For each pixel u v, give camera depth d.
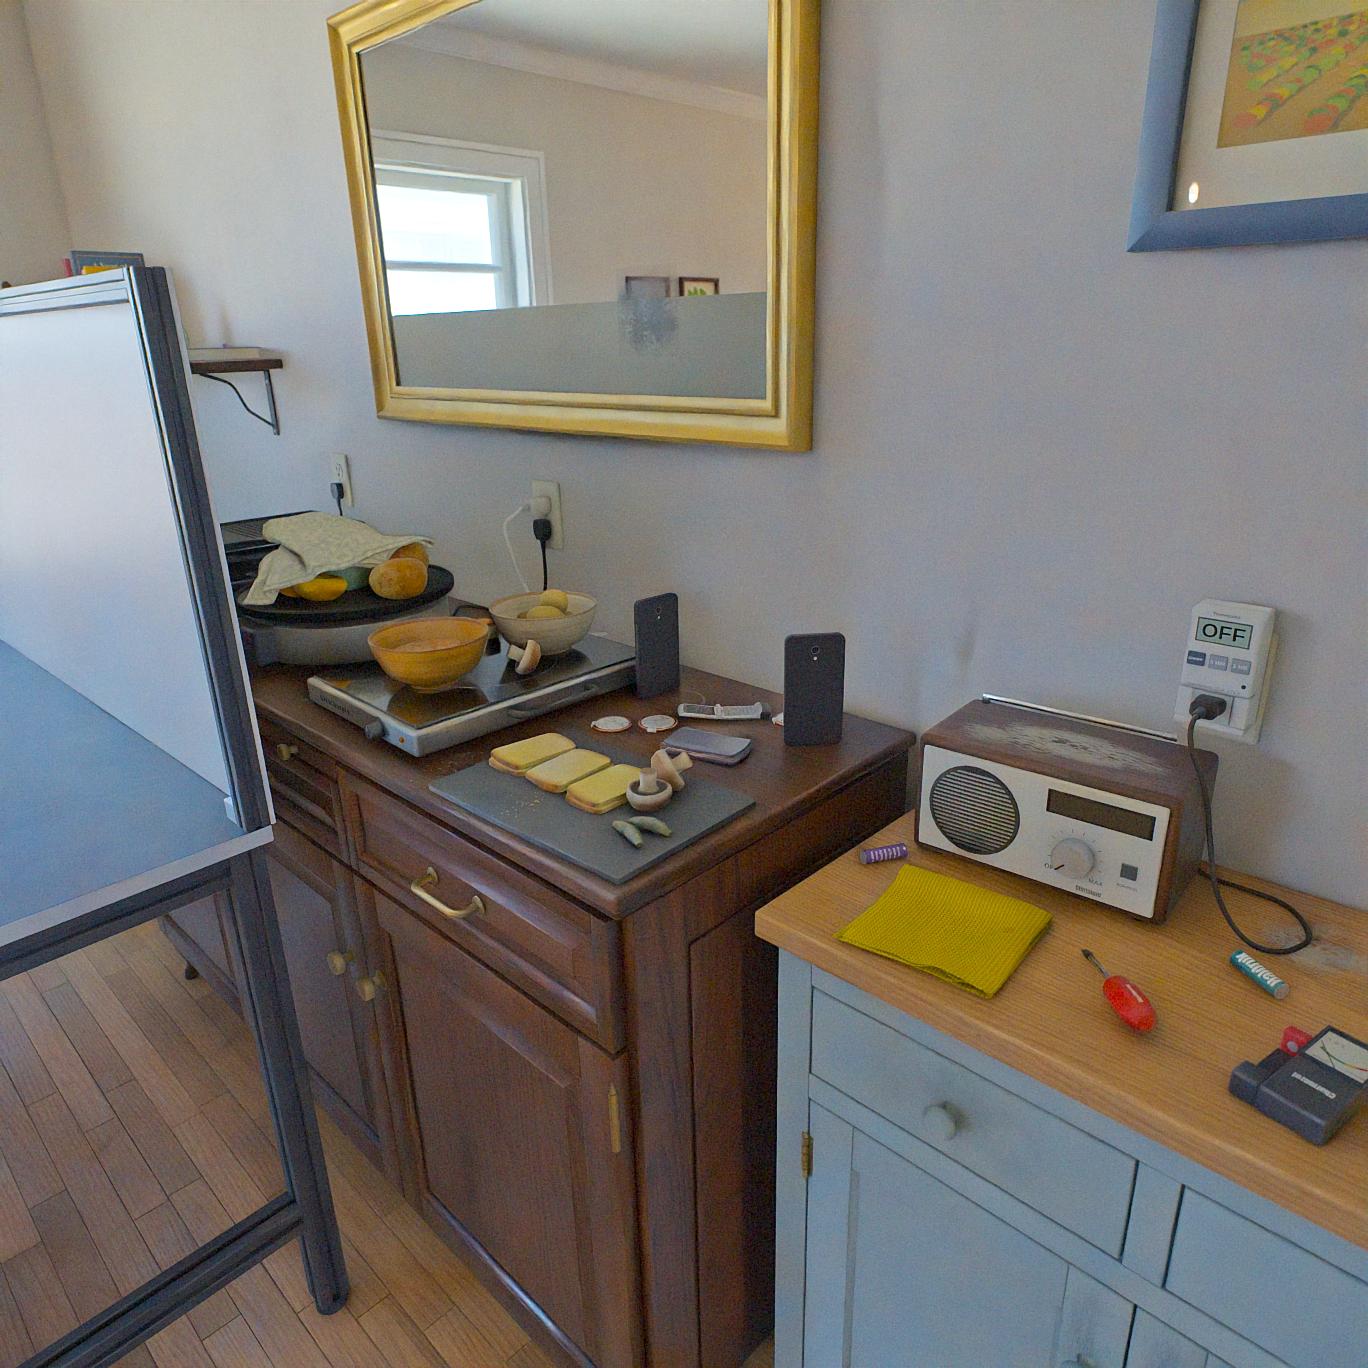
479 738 1.173
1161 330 0.892
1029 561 1.040
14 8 2.668
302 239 1.937
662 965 0.913
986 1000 0.785
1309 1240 0.639
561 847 0.903
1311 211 0.765
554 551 1.623
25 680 1.710
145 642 1.322
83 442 1.277
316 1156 1.341
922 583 1.140
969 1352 0.904
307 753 1.255
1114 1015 0.765
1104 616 0.998
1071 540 1.002
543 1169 1.086
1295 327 0.819
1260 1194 0.633
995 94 0.940
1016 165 0.943
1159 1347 0.744
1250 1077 0.671
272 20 1.806
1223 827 0.969
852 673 1.248
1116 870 0.868
